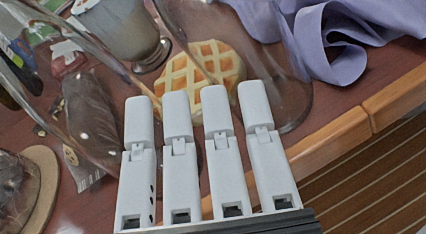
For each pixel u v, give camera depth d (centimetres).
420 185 86.9
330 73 28.5
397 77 28.3
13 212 39.0
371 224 88.4
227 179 14.5
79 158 36.2
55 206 41.0
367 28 30.3
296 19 31.6
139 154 16.4
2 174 38.9
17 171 40.8
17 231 40.1
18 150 53.3
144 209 13.8
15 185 39.6
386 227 85.9
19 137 55.5
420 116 97.0
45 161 45.9
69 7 78.9
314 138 28.0
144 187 14.6
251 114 17.1
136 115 17.6
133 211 13.7
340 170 101.4
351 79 29.1
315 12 28.3
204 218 29.8
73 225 37.6
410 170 90.5
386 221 86.7
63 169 44.2
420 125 95.6
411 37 29.7
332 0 29.1
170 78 39.5
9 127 59.7
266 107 17.3
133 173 15.3
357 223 90.5
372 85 29.2
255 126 16.9
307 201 101.3
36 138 52.2
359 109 27.3
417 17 25.3
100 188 38.7
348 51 32.0
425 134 93.4
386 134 99.8
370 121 27.8
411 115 98.1
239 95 18.1
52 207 40.6
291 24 35.1
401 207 86.6
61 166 44.7
